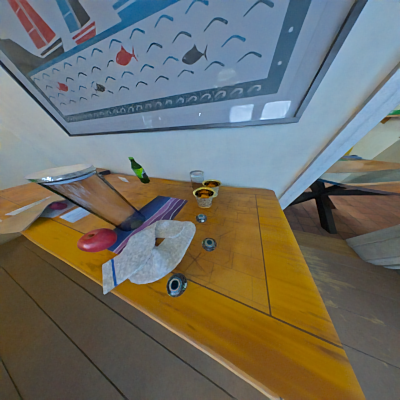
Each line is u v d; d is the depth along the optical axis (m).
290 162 0.432
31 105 0.641
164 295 0.214
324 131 0.332
